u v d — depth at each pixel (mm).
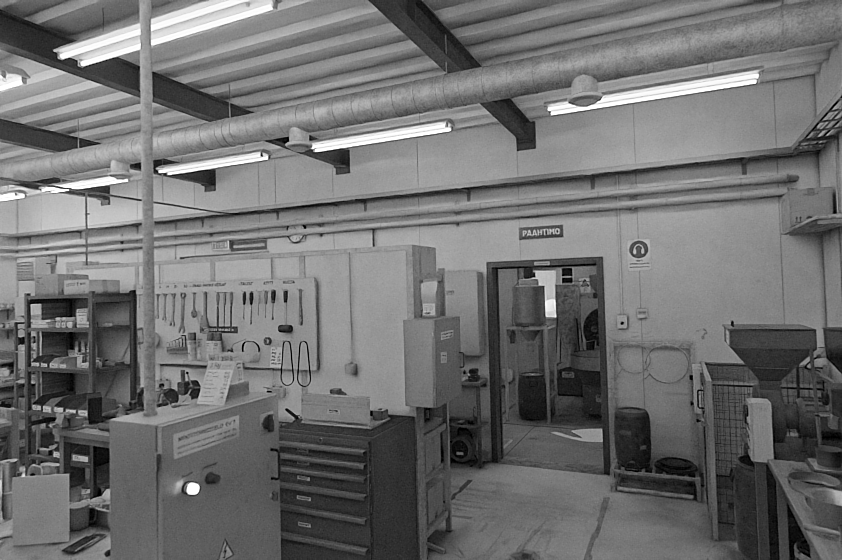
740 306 4897
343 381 3925
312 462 3272
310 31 3610
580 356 7626
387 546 3272
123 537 1590
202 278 4507
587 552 3791
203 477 1662
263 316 4175
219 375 1851
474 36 3744
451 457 6018
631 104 5304
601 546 3874
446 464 4190
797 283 4722
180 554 1576
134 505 1573
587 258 5442
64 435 4038
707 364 4940
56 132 5634
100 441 3921
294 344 4050
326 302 3996
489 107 4628
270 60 4058
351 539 3191
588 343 8467
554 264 5576
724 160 4872
